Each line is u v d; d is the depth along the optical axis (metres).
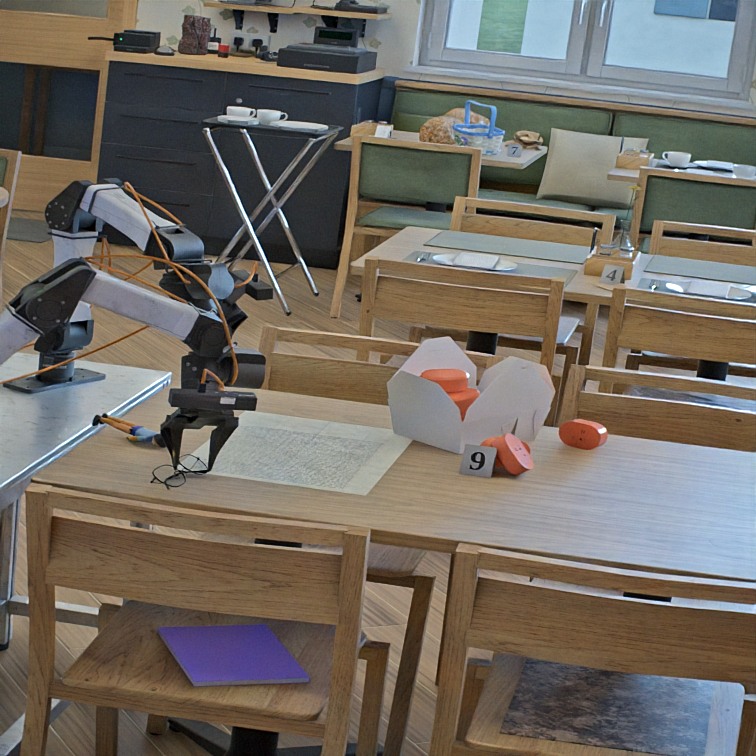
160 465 3.164
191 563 2.755
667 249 5.859
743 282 5.329
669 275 5.349
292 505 3.018
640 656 2.669
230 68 8.340
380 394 3.907
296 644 3.134
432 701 3.972
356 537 2.690
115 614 3.243
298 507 3.010
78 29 9.094
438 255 5.207
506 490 3.198
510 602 2.692
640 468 3.398
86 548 2.787
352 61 8.251
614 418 3.823
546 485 3.246
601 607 2.659
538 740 2.838
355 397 3.919
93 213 3.479
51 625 2.878
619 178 7.460
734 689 3.095
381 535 2.942
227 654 3.041
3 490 3.021
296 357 3.910
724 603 3.503
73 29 9.098
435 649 4.261
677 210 7.243
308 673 3.018
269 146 8.427
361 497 3.090
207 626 3.152
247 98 8.385
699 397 5.063
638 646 2.665
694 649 2.659
